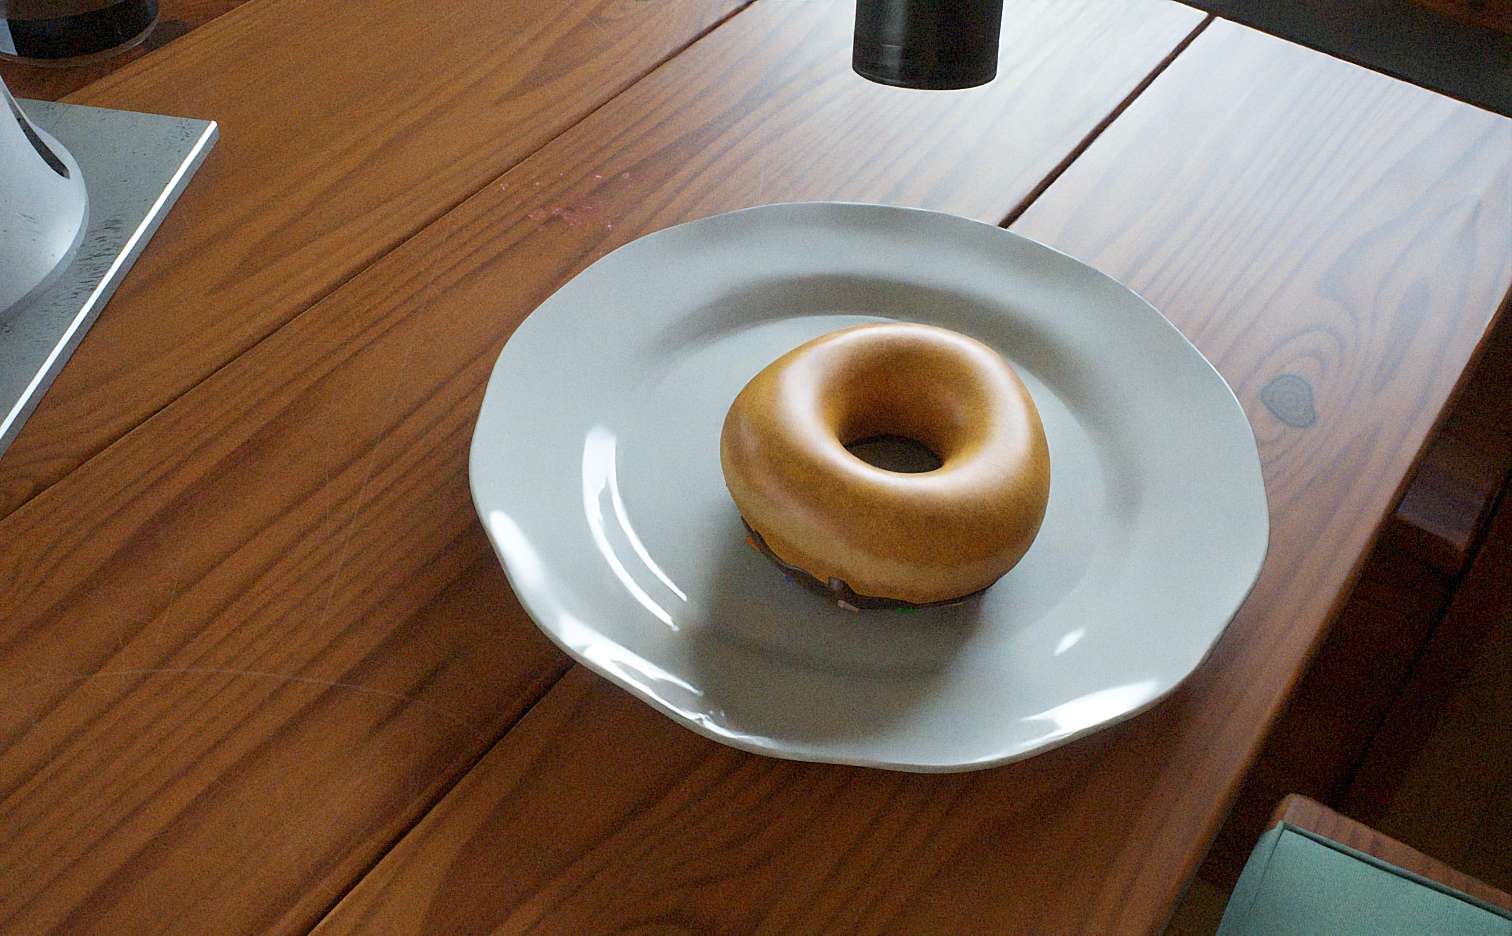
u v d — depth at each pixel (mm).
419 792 406
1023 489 428
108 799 400
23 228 518
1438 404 530
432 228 572
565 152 609
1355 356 546
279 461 486
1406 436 518
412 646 439
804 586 437
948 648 437
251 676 429
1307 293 569
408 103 628
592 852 396
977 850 402
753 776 414
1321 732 1080
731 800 409
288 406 503
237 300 539
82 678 426
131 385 507
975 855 401
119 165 575
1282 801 768
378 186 588
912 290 538
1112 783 418
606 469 476
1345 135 643
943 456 458
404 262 557
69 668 428
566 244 569
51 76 629
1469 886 734
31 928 375
